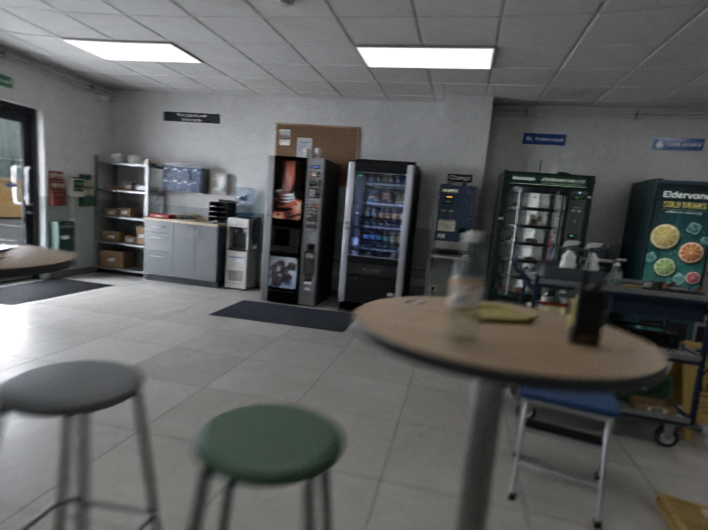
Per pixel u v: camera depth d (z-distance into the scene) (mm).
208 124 6836
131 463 2273
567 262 2951
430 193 6254
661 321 5109
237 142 6771
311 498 1004
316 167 5684
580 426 3108
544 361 855
